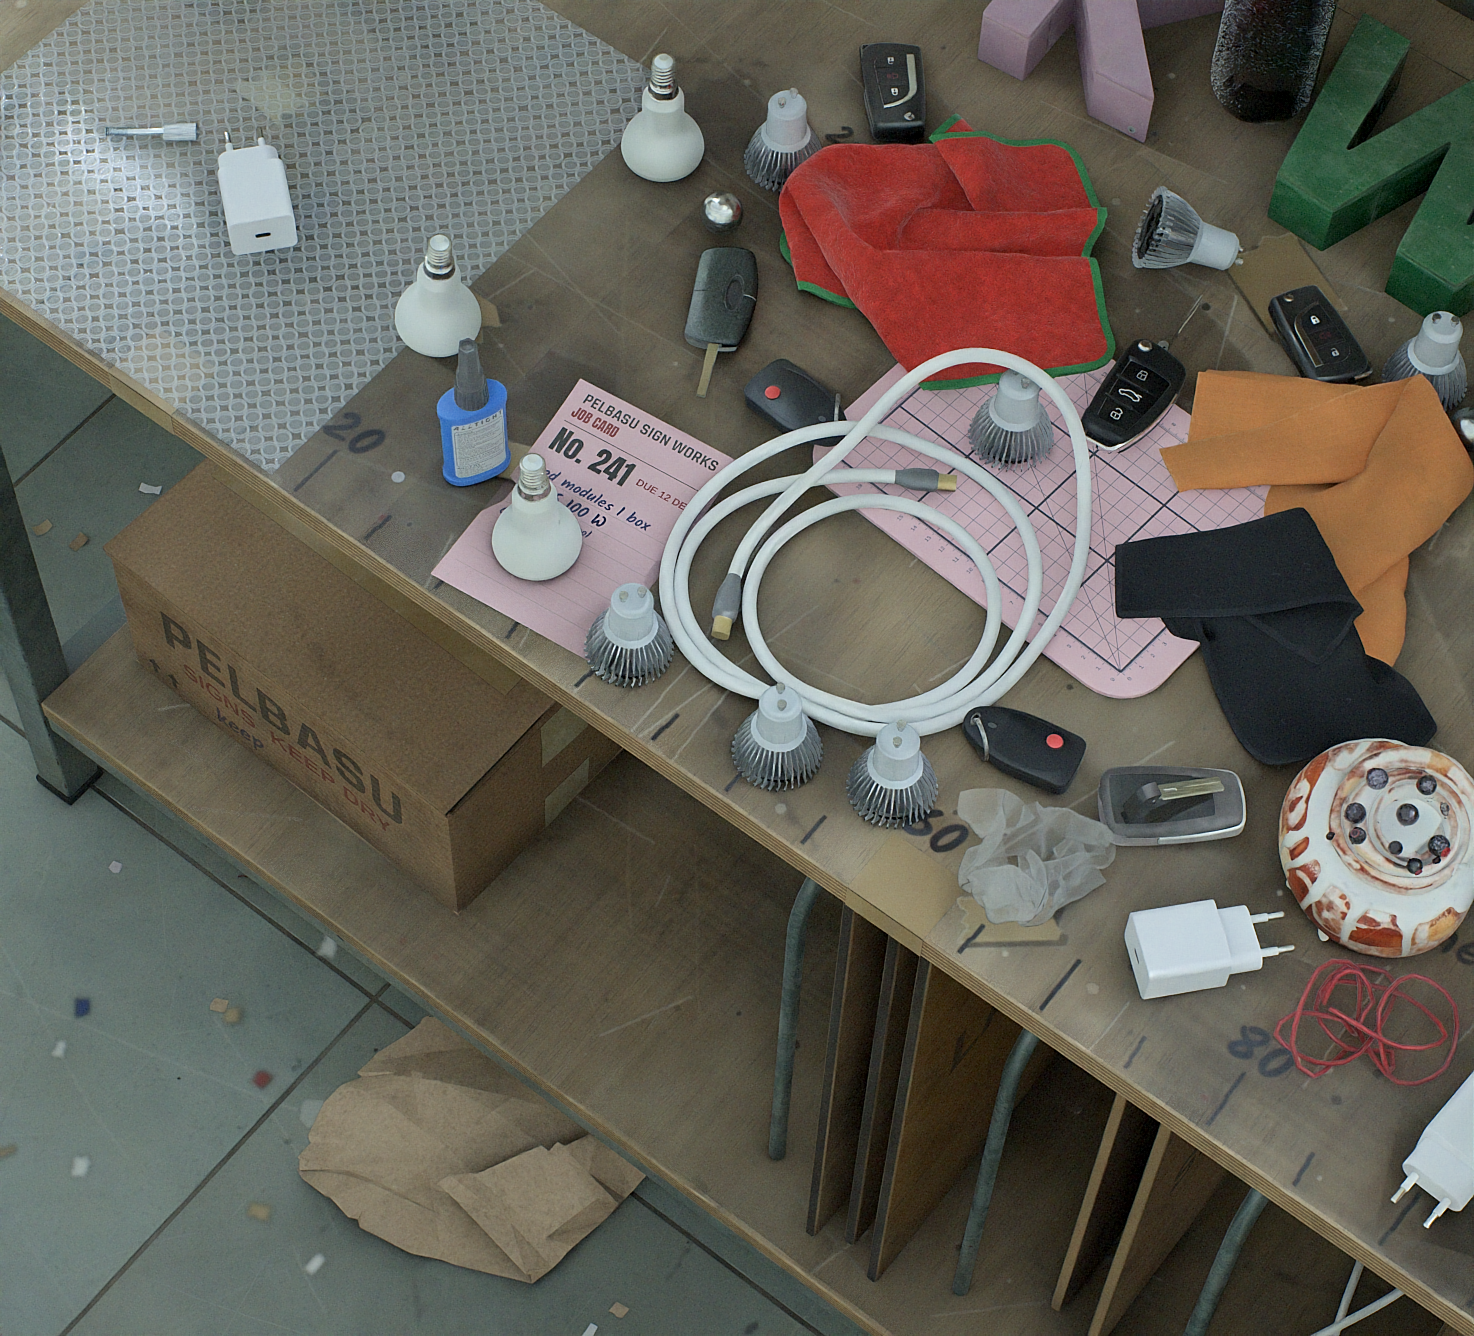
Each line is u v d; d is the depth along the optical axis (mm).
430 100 1878
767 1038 2267
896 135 1862
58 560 2658
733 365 1780
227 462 1749
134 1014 2442
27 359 2766
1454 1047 1565
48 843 2518
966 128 1848
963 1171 2212
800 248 1806
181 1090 2410
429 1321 2319
